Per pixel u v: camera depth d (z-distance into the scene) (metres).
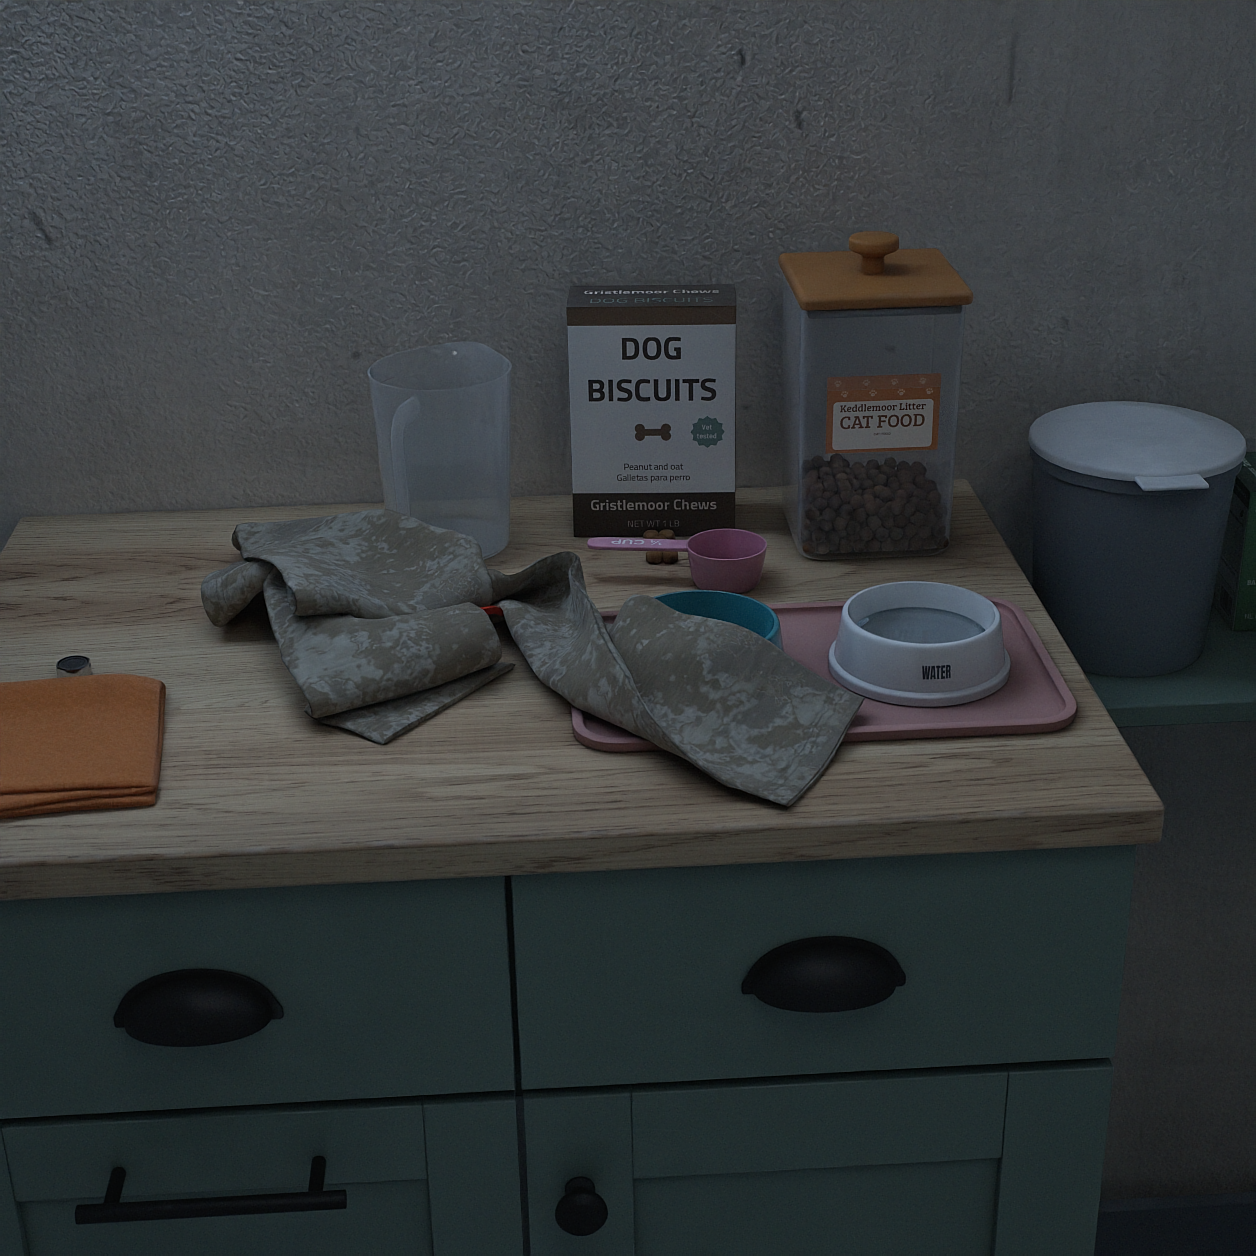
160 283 1.588
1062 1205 1.352
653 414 1.552
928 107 1.569
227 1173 1.294
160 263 1.581
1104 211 1.614
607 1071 1.280
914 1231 1.364
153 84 1.523
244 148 1.548
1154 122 1.586
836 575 1.522
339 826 1.198
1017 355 1.661
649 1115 1.297
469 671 1.350
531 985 1.247
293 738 1.300
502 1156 1.303
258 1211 1.254
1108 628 1.562
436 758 1.272
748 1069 1.286
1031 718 1.301
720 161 1.576
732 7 1.527
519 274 1.604
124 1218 1.249
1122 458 1.508
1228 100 1.582
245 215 1.570
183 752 1.285
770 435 1.677
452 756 1.274
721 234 1.601
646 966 1.247
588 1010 1.258
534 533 1.607
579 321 1.521
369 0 1.507
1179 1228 2.009
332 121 1.543
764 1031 1.274
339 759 1.273
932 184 1.595
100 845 1.183
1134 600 1.546
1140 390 1.682
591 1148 1.305
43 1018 1.234
